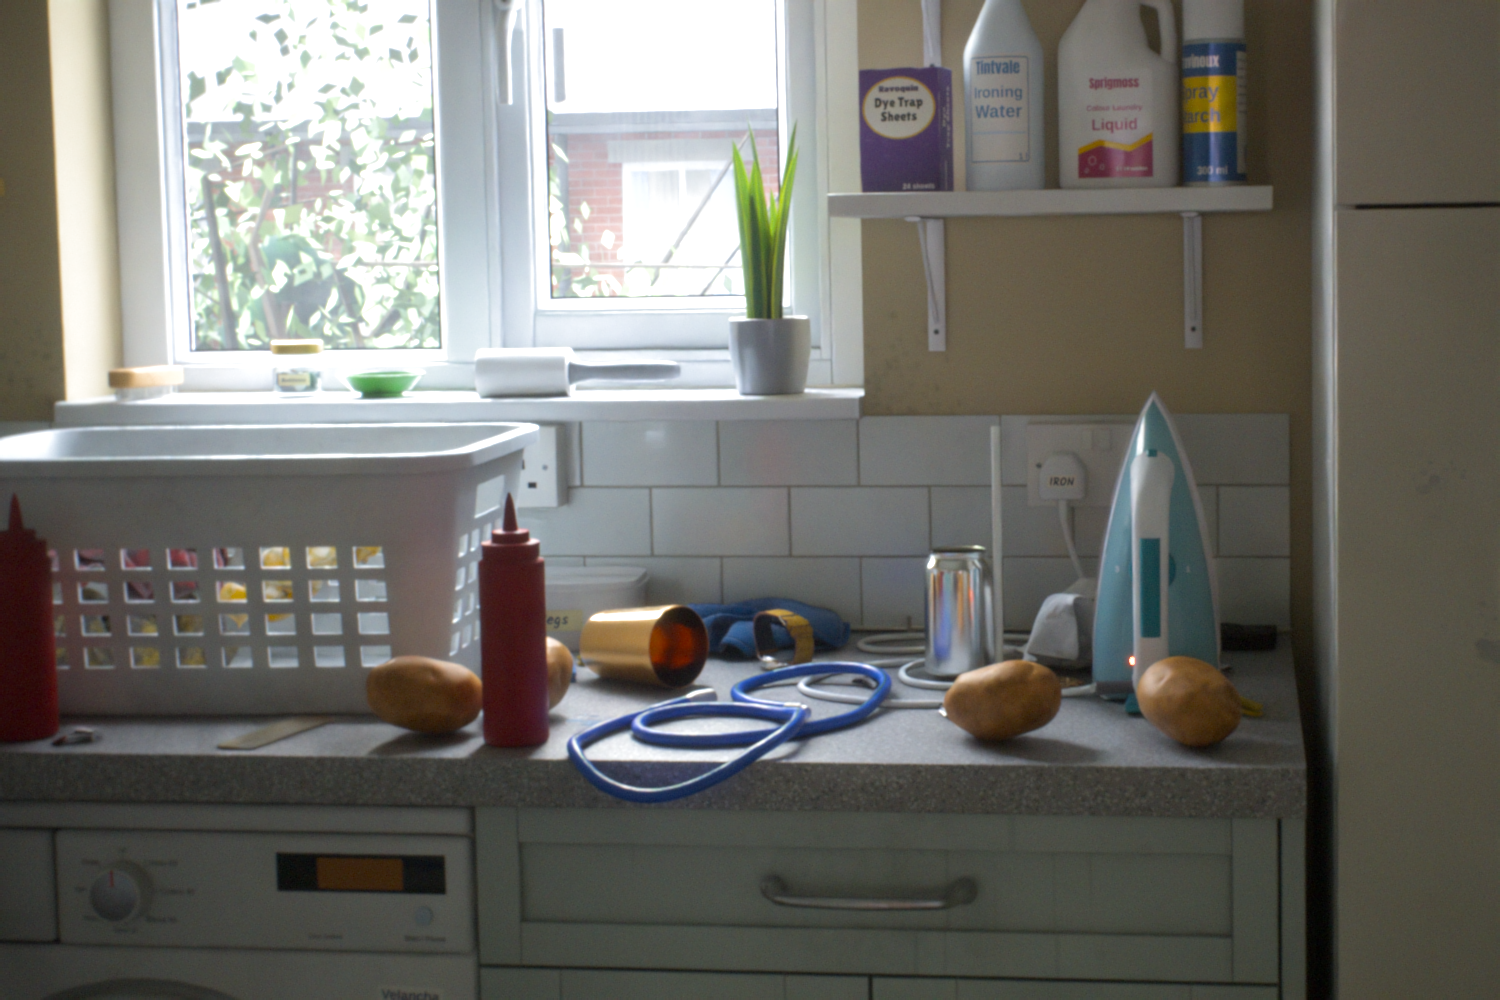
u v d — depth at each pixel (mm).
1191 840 1845
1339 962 1853
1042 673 1876
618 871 1915
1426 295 1802
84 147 2594
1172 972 1855
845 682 2169
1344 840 1844
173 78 2664
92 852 1975
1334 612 1853
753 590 2464
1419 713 1829
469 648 2157
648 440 2466
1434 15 1785
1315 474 2282
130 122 2654
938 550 2195
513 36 2606
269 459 1999
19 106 2532
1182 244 2386
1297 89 2359
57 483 2026
